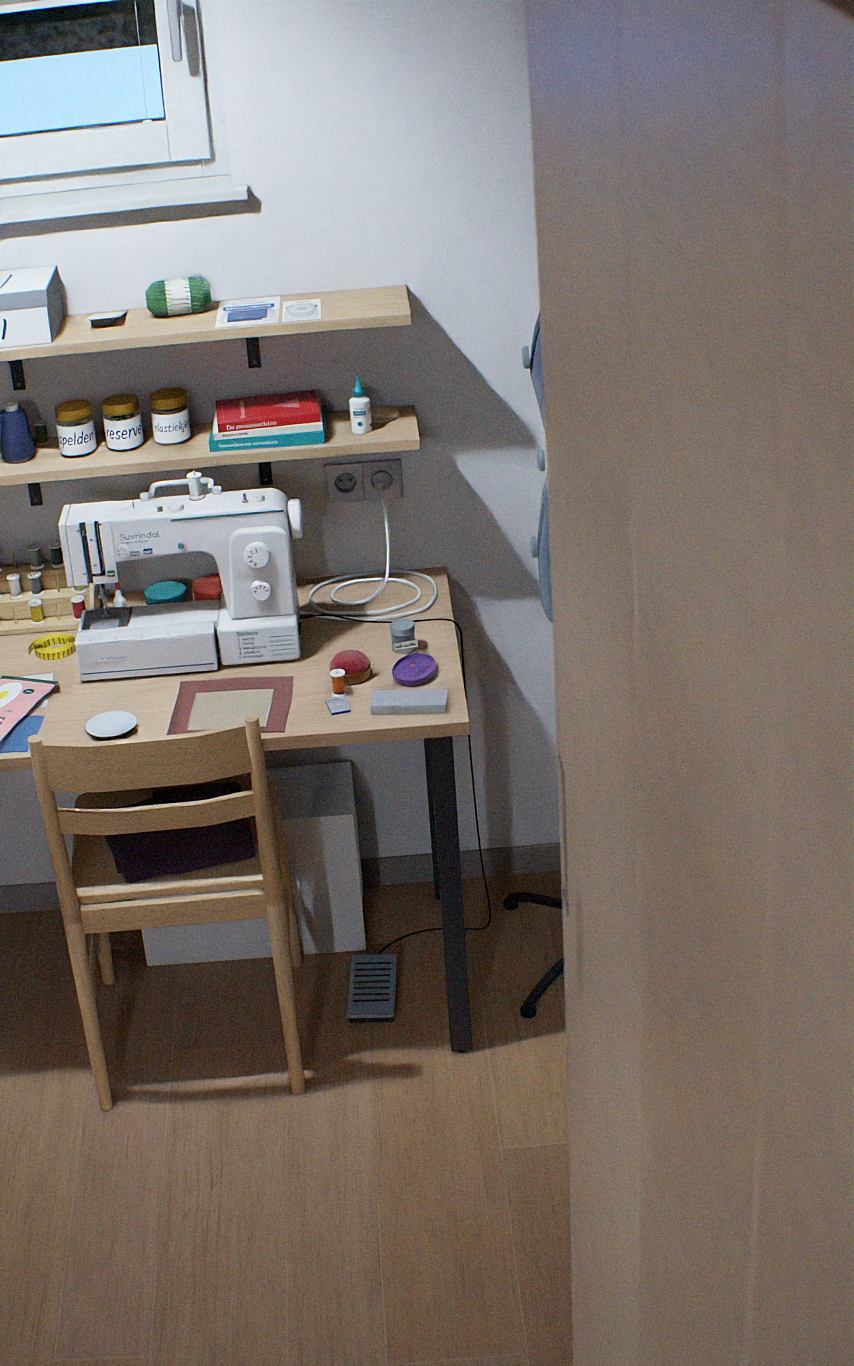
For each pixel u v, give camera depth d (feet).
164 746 10.822
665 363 3.686
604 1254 6.468
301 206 11.840
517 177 11.823
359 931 13.379
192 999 13.066
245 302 11.985
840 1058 2.614
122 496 12.675
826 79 2.215
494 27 11.371
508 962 13.225
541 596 12.054
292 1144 11.700
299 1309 10.451
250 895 11.591
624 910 5.160
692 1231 4.223
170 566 12.926
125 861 11.756
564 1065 12.211
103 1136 11.846
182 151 11.896
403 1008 12.847
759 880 3.150
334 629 12.296
